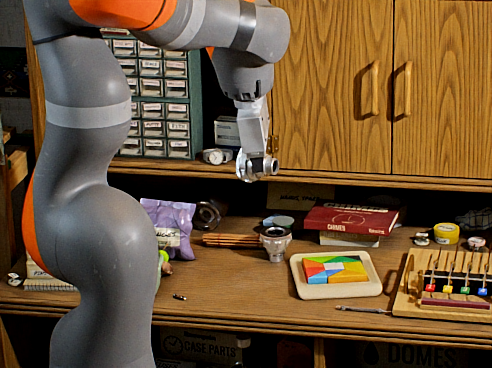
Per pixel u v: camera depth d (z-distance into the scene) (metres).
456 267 2.920
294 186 3.278
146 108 3.052
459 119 2.892
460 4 2.804
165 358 3.228
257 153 2.523
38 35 2.173
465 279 2.757
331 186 3.265
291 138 2.982
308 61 2.912
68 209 2.228
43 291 2.904
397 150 2.944
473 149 2.909
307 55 2.908
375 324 2.732
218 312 2.798
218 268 2.990
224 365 3.182
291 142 2.986
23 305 2.877
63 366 2.310
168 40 2.276
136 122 3.069
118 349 2.284
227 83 2.483
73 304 2.850
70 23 2.155
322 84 2.924
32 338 3.095
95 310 2.244
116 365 2.294
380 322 2.739
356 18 2.858
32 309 2.873
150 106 3.049
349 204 3.137
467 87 2.863
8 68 3.387
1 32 3.357
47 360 3.201
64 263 2.230
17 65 3.380
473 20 2.810
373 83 2.861
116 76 2.176
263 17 2.379
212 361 3.189
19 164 3.100
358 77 2.903
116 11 2.087
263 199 3.337
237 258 3.036
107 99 2.161
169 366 3.111
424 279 2.807
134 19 2.117
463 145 2.910
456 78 2.861
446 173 2.940
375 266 2.981
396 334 2.725
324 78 2.919
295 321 2.760
